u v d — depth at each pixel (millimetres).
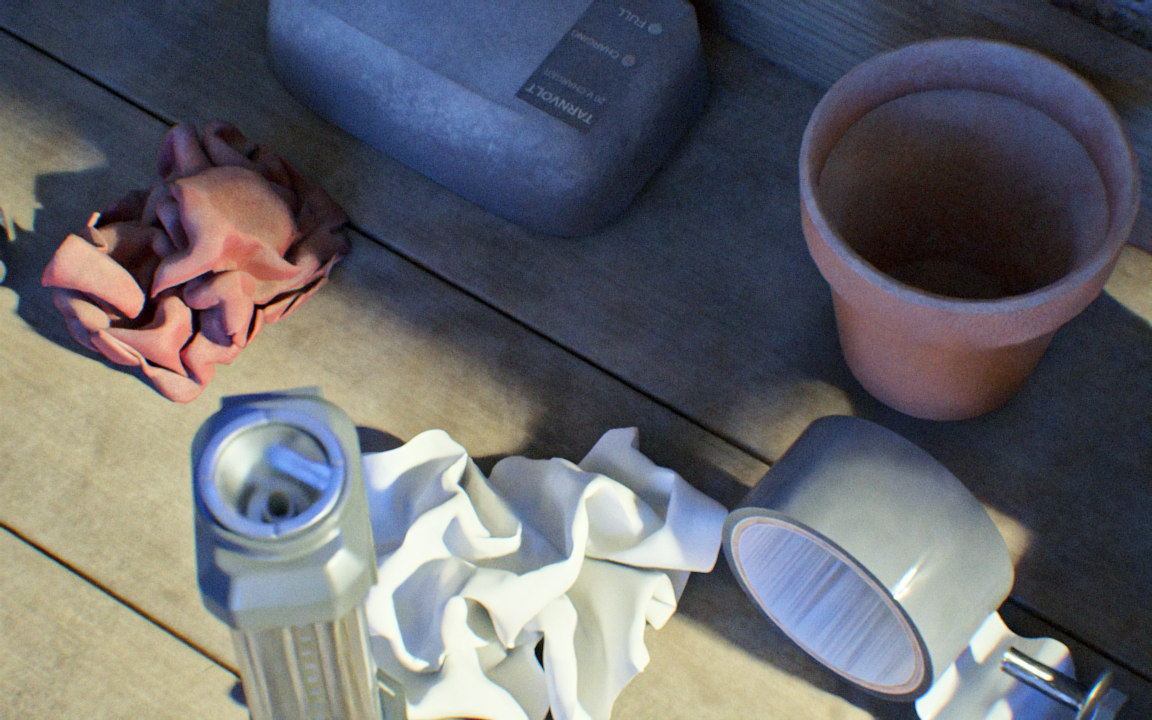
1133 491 1033
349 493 634
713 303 1080
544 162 1056
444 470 1002
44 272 1092
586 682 989
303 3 1087
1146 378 1059
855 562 918
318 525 629
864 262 955
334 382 1063
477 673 975
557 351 1070
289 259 1074
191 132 1089
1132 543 1021
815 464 942
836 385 1059
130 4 1164
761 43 1139
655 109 1079
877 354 1014
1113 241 958
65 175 1117
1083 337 1070
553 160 1055
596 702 986
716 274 1088
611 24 1075
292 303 1069
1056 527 1025
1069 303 958
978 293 1074
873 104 1016
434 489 994
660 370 1064
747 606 1009
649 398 1058
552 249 1095
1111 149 987
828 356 1066
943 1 1049
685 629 1005
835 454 941
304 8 1086
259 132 1128
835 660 987
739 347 1069
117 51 1151
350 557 633
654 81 1073
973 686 974
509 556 975
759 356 1067
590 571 998
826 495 929
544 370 1065
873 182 1036
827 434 953
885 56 1003
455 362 1067
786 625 992
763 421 1051
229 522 627
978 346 966
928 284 1077
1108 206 993
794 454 956
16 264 1094
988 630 981
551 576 952
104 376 1066
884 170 1036
